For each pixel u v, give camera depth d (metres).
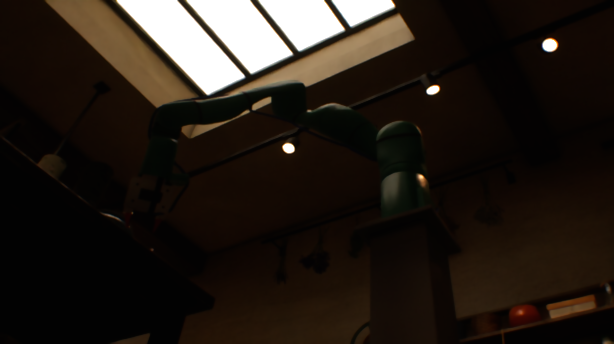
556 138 3.473
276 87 1.442
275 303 3.718
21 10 3.074
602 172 3.084
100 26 3.358
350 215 3.993
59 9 3.096
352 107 3.142
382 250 0.918
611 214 2.852
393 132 1.160
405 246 0.899
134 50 3.562
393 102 3.373
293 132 3.286
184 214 4.242
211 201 4.116
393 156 1.102
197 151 3.767
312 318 3.440
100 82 3.399
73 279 1.218
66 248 1.054
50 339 1.395
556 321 2.358
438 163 3.701
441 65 3.166
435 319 0.768
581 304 2.375
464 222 3.369
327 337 3.262
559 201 3.100
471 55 2.884
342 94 3.357
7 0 3.033
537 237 3.002
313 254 3.563
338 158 3.728
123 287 1.136
